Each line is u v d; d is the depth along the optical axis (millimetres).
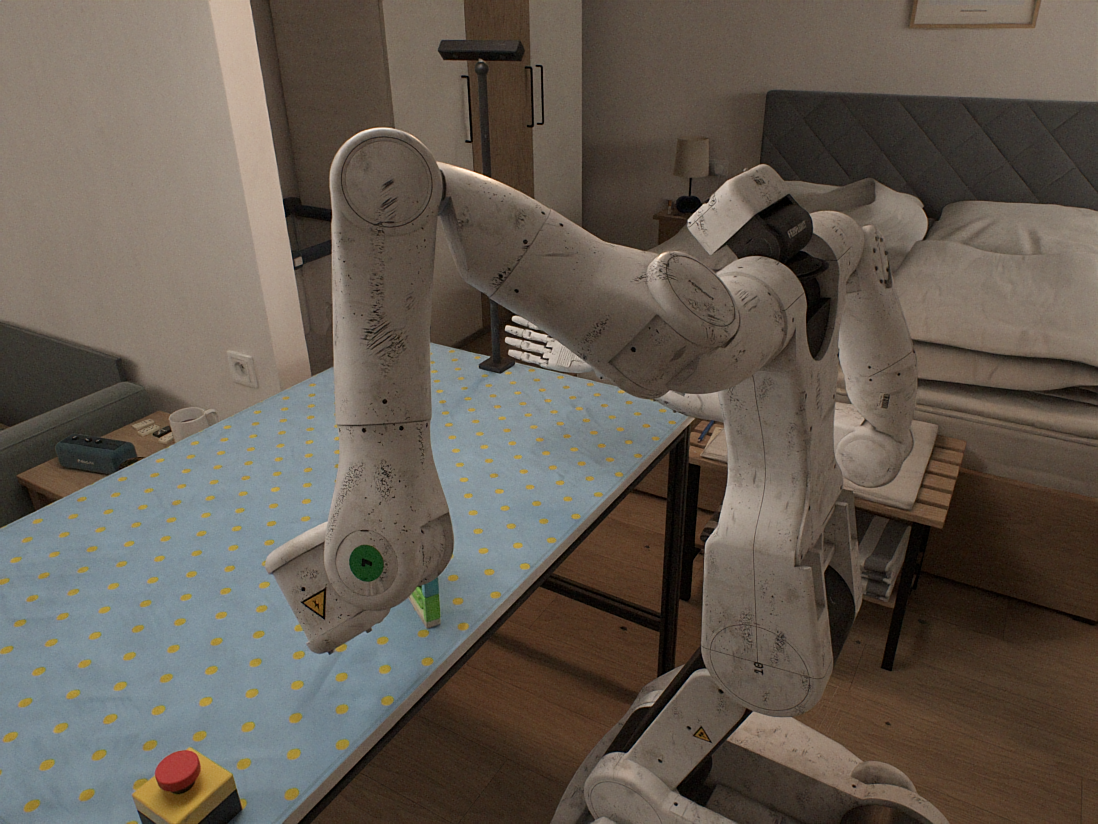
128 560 1232
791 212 879
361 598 661
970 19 3525
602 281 681
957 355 2182
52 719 961
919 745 1843
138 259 2021
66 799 864
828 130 3906
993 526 2201
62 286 2252
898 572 2110
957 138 3648
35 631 1096
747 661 1011
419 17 3146
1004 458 2143
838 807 1247
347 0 3037
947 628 2177
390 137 644
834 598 1037
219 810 820
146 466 1480
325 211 3388
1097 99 3419
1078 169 3469
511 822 1687
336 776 897
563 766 1808
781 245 832
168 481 1433
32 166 2093
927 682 2009
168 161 1815
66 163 2013
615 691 1999
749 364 736
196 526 1309
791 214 874
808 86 3963
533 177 4088
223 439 1567
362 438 662
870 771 1247
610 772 1246
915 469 1974
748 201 826
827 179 3997
